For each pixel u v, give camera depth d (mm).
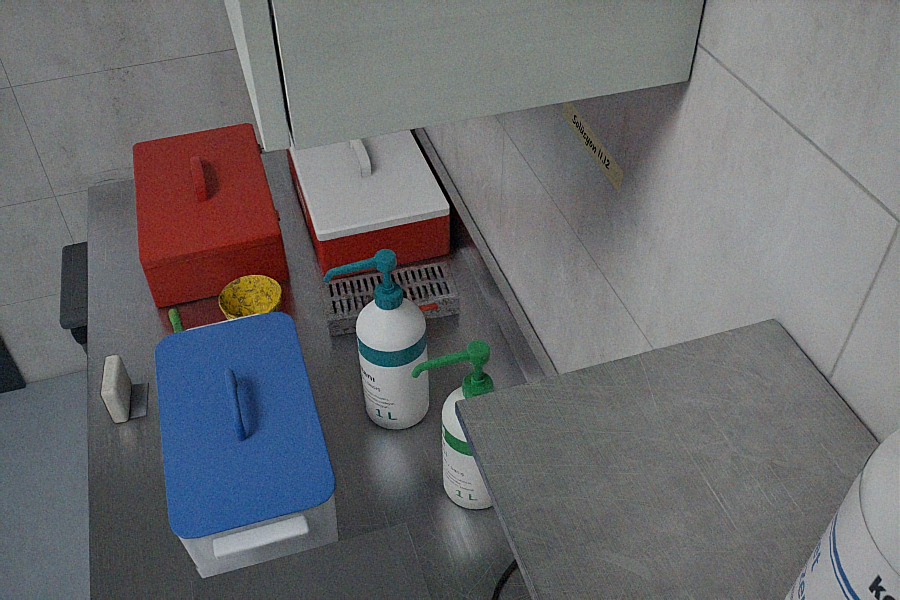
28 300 2155
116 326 1239
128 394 1123
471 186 1282
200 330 1055
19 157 1889
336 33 512
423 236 1306
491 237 1238
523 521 466
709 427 512
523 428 513
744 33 547
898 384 479
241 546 850
